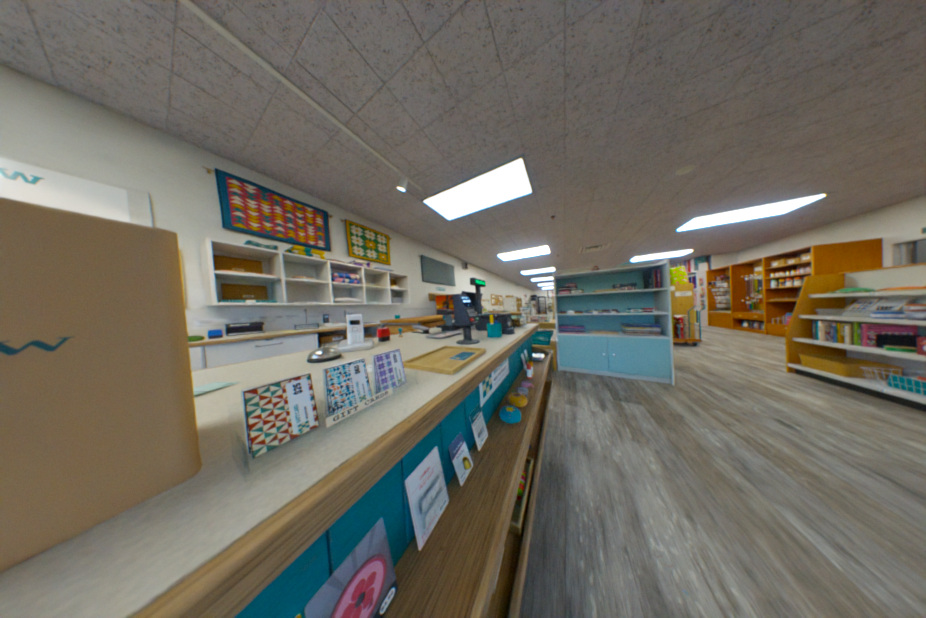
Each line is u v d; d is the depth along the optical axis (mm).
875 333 1443
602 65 964
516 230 3035
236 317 1458
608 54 922
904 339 1384
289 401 202
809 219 3046
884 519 643
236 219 1460
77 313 123
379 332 818
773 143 1500
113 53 853
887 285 1492
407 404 269
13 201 109
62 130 974
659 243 4027
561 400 1519
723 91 1107
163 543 113
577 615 470
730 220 2951
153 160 1190
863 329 1470
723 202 2396
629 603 485
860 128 1392
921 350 1230
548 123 1262
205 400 307
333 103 1091
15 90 893
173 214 1242
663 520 665
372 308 2495
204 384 381
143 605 89
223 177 1420
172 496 143
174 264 157
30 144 913
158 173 1202
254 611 142
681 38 875
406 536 272
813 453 921
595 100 1129
